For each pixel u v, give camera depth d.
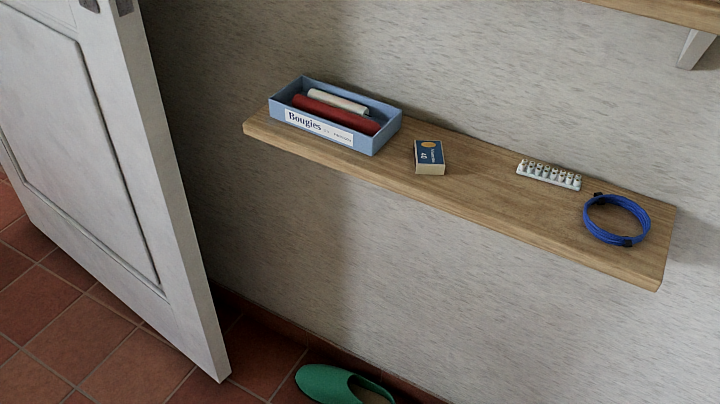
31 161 1.308
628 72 0.608
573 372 0.950
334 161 0.727
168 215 0.923
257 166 1.055
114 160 0.961
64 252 1.595
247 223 1.193
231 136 1.040
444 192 0.679
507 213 0.654
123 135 0.862
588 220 0.629
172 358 1.352
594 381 0.937
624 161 0.674
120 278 1.346
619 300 0.805
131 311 1.451
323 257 1.124
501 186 0.690
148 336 1.396
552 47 0.636
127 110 0.804
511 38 0.654
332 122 0.730
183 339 1.282
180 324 1.230
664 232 0.636
